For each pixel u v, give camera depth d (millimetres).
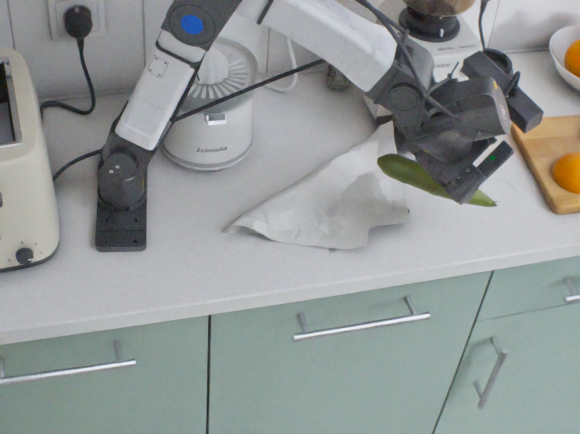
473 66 1194
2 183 1164
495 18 1598
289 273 1295
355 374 1500
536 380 1657
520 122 1157
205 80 1339
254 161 1442
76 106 1518
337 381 1503
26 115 1213
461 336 1488
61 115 1502
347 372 1490
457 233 1354
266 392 1482
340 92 1561
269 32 1525
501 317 1475
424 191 1410
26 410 1384
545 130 1488
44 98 1523
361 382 1522
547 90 1588
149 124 1224
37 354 1290
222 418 1512
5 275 1277
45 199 1219
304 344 1406
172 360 1365
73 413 1414
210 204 1378
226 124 1359
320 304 1342
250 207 1377
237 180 1413
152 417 1467
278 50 1555
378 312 1387
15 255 1249
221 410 1493
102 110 1513
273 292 1273
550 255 1352
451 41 1356
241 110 1367
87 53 1480
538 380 1659
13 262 1261
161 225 1348
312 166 1439
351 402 1562
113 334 1292
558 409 1768
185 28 1076
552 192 1392
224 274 1290
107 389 1386
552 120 1506
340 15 1060
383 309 1385
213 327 1328
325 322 1377
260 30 1518
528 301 1458
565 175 1390
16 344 1265
